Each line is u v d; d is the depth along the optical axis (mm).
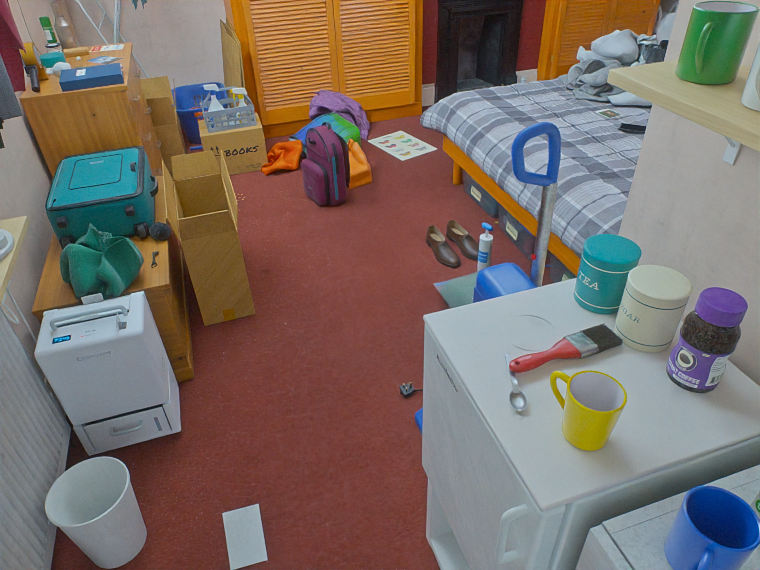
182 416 2011
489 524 984
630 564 697
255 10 3556
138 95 2637
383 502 1714
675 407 888
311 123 3848
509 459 829
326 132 3015
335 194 3141
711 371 879
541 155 2405
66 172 2204
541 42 4502
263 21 3600
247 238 2967
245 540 1587
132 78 2754
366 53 3922
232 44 3586
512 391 917
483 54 4602
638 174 1144
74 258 1770
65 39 2809
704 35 743
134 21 3932
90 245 1873
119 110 2433
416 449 1865
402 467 1811
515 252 2779
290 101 3948
